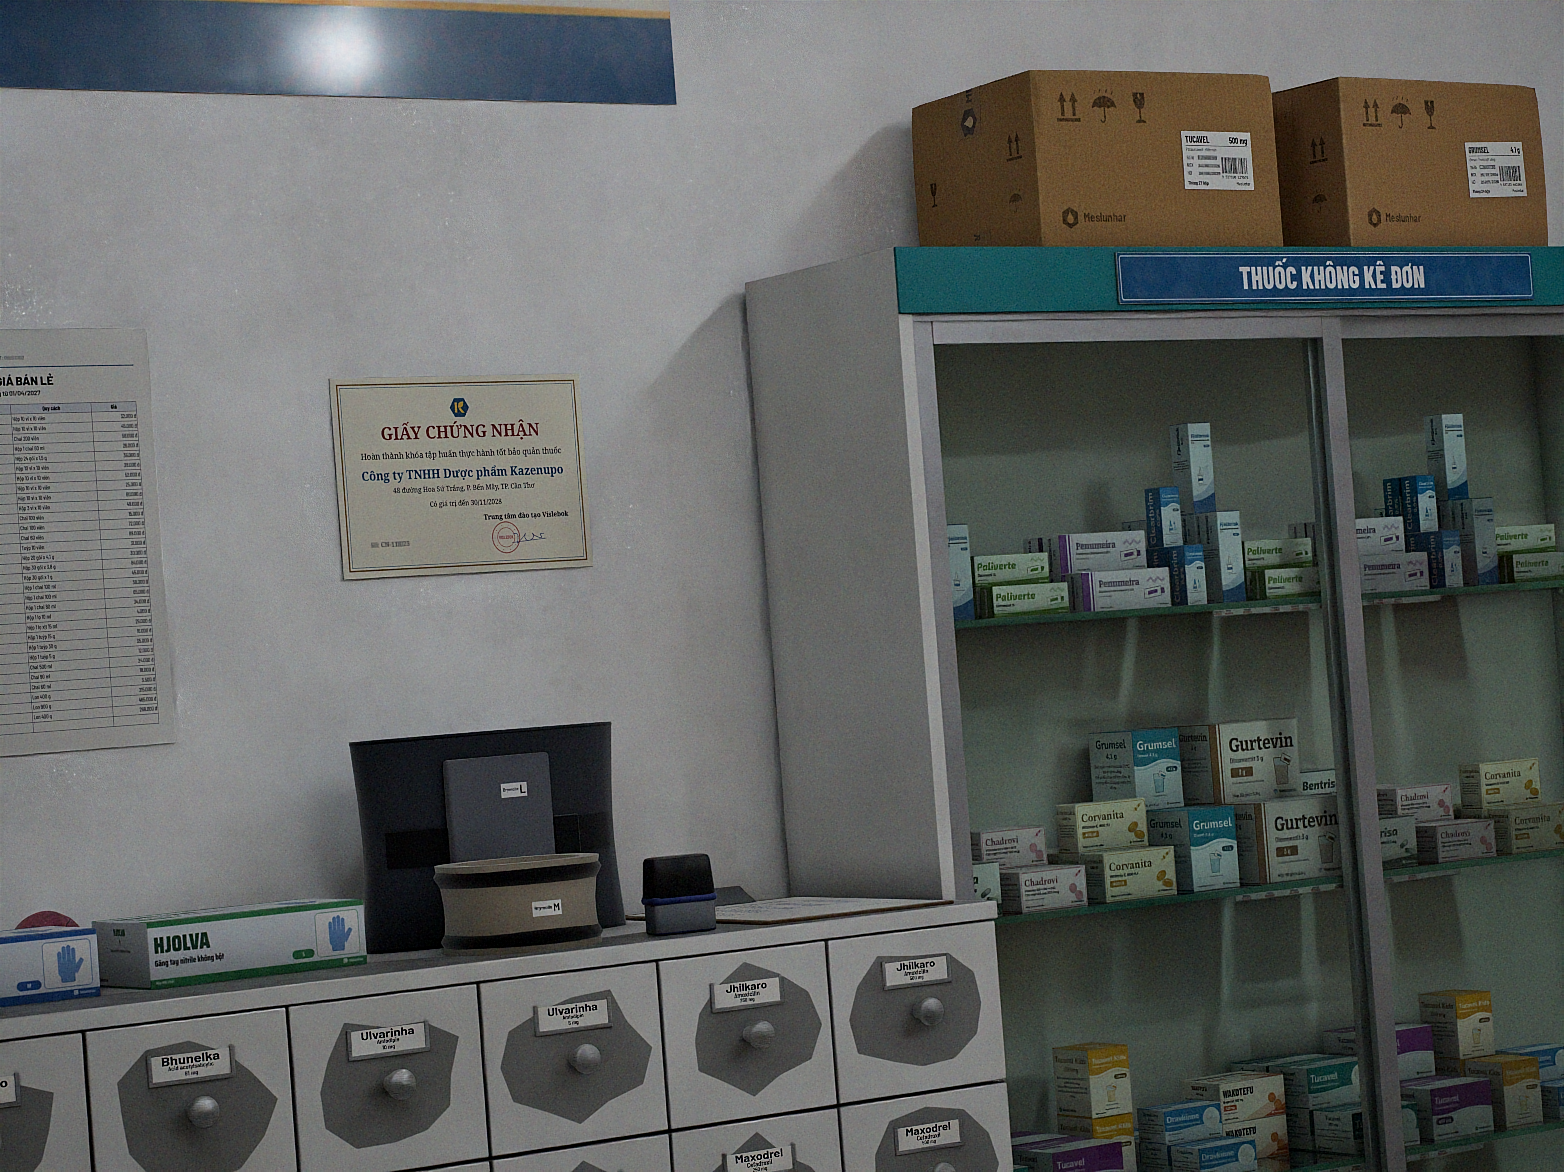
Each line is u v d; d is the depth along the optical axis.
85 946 3.392
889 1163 3.703
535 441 4.010
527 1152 3.506
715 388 4.142
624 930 3.762
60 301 3.726
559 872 3.559
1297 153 4.334
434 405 3.945
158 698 3.756
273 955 3.496
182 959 3.442
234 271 3.832
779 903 3.952
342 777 3.865
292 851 3.830
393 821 3.692
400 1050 3.415
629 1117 3.544
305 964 3.514
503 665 3.976
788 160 4.213
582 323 4.054
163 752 3.759
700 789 4.101
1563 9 4.892
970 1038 3.765
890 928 3.720
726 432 4.147
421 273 3.949
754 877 4.133
